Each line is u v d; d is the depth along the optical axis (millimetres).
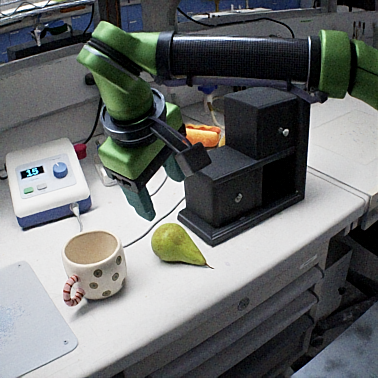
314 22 1499
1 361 494
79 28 3587
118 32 342
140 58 350
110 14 1379
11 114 928
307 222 765
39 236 748
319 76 336
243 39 343
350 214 795
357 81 330
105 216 801
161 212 808
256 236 736
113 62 346
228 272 659
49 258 694
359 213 822
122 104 390
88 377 498
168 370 664
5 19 602
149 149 443
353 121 1159
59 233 756
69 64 978
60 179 797
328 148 1011
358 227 1270
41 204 757
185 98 1274
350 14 1627
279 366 1004
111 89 375
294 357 1030
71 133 1072
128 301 608
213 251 705
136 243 728
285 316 860
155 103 430
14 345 522
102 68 346
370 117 1188
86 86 1034
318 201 823
